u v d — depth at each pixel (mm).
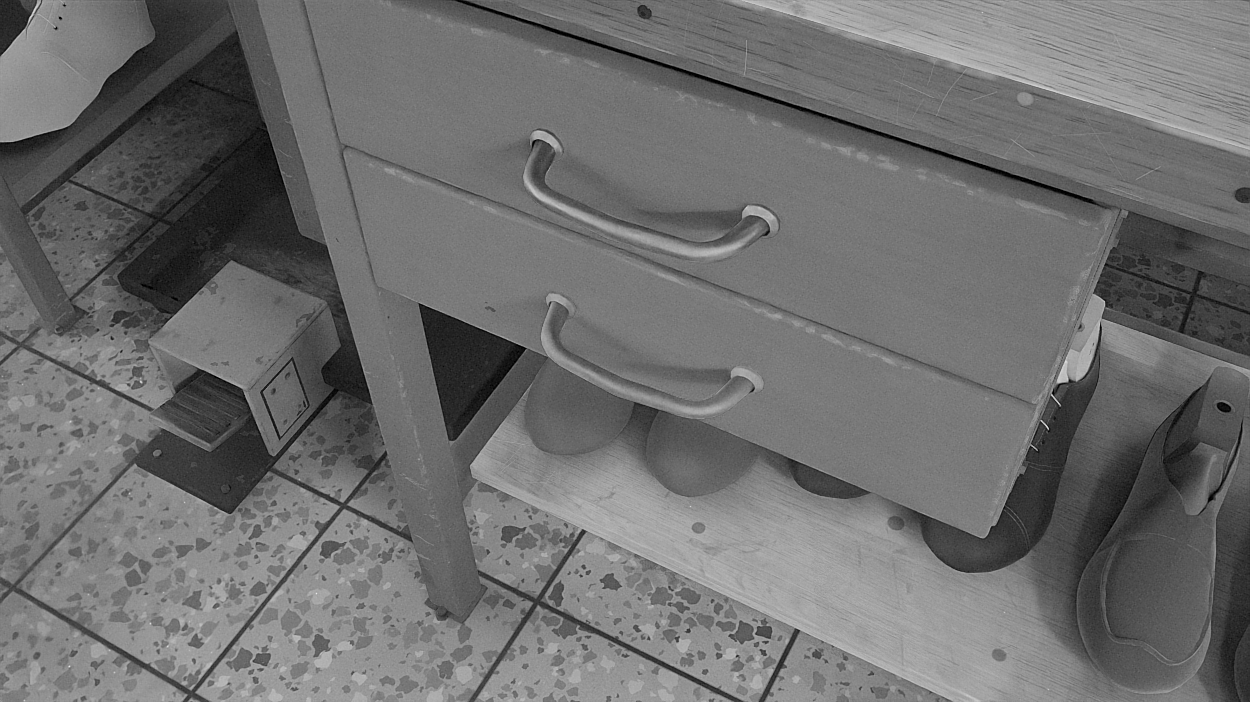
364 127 747
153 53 1596
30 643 1261
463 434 1184
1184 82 464
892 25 491
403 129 729
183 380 1408
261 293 1381
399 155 749
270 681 1228
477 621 1266
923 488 721
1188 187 460
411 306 938
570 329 788
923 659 1002
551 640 1250
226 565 1315
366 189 792
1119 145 463
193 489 1365
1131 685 948
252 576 1306
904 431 693
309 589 1294
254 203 1591
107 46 1539
